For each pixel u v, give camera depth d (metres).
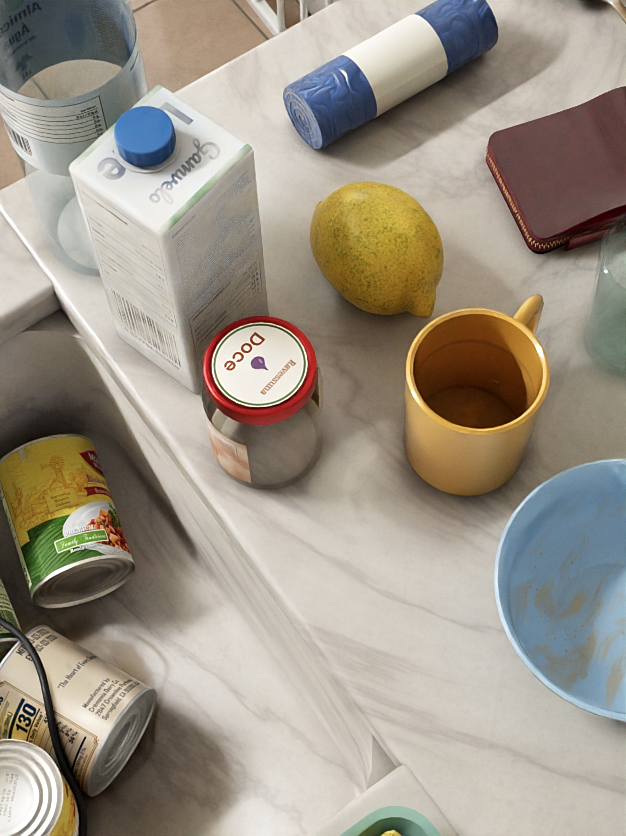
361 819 0.747
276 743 0.977
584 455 0.862
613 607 0.812
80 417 1.060
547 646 0.793
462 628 0.815
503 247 0.928
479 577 0.828
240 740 0.978
